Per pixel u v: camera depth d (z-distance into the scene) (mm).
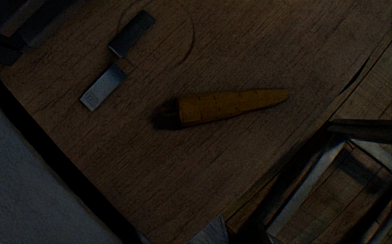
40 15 432
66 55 536
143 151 502
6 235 324
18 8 359
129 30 525
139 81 518
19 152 501
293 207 1118
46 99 530
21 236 342
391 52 1283
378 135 836
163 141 501
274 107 490
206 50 514
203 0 525
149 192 492
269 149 481
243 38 510
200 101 476
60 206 464
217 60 510
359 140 1029
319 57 492
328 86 484
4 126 530
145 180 495
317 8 503
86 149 512
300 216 1230
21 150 511
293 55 497
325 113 1285
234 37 512
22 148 519
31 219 384
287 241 1218
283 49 501
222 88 503
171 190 488
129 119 511
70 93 527
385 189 1191
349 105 1277
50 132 521
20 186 427
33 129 613
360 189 1211
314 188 1242
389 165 1087
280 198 1254
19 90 536
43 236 372
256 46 506
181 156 495
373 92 1270
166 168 494
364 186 1210
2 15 360
